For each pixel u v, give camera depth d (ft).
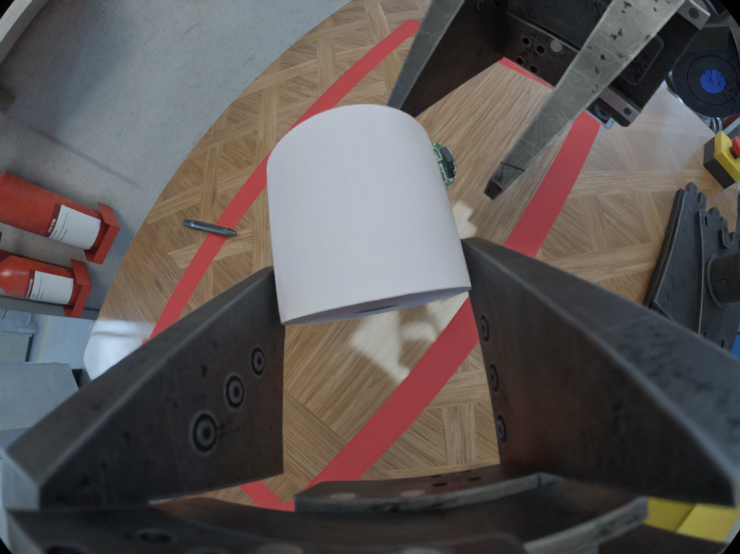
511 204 1.031
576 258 0.939
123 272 1.436
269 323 0.287
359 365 1.043
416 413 0.968
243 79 2.415
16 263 1.208
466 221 1.057
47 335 5.307
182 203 1.398
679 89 0.276
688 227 0.696
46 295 1.523
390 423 0.979
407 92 0.296
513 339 0.188
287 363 1.101
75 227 1.558
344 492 0.173
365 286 0.211
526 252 0.987
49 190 1.324
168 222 1.399
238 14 1.801
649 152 0.913
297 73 1.410
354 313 0.320
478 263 0.258
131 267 1.421
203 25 1.648
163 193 1.462
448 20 0.232
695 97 0.256
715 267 0.572
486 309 0.250
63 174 1.452
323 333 1.093
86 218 1.654
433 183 0.256
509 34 0.293
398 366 1.014
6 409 2.098
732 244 0.609
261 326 0.268
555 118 0.213
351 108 0.241
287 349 1.112
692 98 0.264
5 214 0.928
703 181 0.804
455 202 1.079
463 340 0.983
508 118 1.096
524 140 0.240
